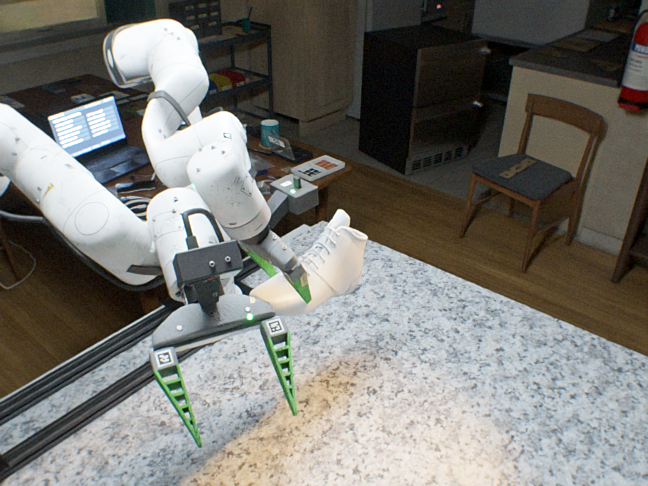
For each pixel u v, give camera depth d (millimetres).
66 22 3570
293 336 1328
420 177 4018
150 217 740
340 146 4461
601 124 2887
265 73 4560
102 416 1118
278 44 4348
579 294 2900
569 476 1016
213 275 607
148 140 857
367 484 1002
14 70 3276
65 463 1024
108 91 3143
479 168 3063
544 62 3175
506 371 1240
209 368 1236
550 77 3130
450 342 1317
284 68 4405
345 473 1020
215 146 804
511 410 1147
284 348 673
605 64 3157
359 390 1189
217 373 1224
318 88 4450
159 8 3842
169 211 724
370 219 3512
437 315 1398
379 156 4184
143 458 1038
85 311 2732
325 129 4759
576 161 3219
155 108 895
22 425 1093
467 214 3260
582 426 1112
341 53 4508
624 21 4171
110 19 3557
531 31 4495
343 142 4529
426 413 1139
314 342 1311
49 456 1035
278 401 1161
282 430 1099
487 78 6097
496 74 6237
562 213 3396
